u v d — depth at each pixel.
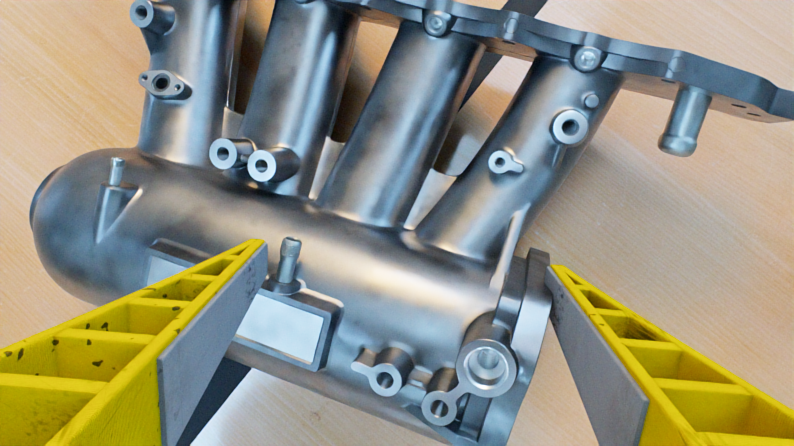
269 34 0.212
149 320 0.113
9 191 0.254
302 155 0.202
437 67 0.196
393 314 0.163
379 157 0.193
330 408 0.234
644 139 0.241
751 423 0.097
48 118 0.258
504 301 0.150
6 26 0.265
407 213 0.199
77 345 0.096
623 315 0.128
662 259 0.234
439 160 0.245
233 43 0.227
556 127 0.176
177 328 0.102
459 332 0.159
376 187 0.191
